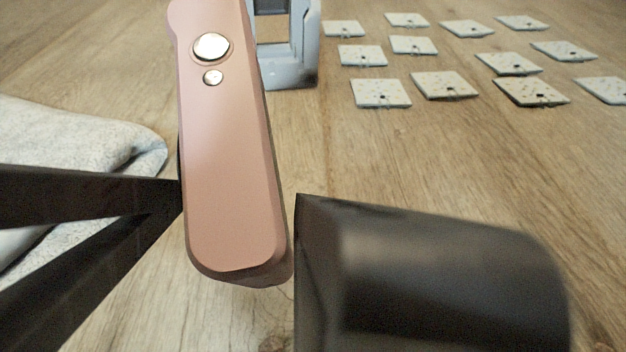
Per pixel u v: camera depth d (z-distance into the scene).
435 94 0.303
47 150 0.193
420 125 0.278
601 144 0.265
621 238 0.200
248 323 0.160
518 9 0.489
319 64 0.352
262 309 0.165
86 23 0.418
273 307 0.166
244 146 0.087
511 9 0.488
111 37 0.390
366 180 0.231
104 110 0.284
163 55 0.359
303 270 0.075
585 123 0.285
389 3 0.496
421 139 0.265
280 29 0.417
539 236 0.200
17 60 0.344
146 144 0.219
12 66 0.335
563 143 0.265
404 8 0.481
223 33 0.102
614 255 0.192
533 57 0.375
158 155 0.227
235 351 0.151
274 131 0.268
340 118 0.283
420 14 0.465
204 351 0.151
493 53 0.374
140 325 0.158
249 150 0.087
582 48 0.395
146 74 0.329
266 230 0.079
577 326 0.162
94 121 0.218
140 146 0.216
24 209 0.052
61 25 0.412
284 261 0.086
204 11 0.106
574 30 0.435
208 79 0.095
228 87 0.095
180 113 0.093
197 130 0.089
